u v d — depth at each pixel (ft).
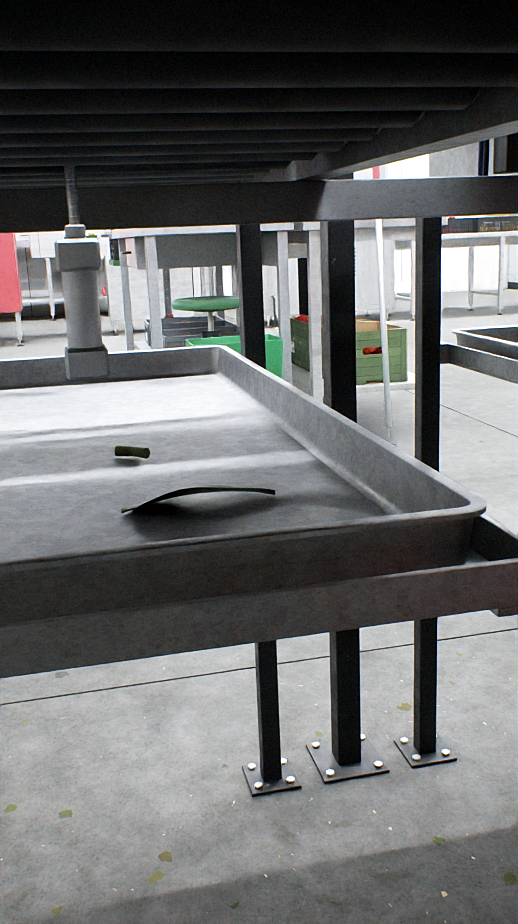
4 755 4.902
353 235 4.011
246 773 4.619
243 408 3.196
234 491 2.075
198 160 2.420
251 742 4.929
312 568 1.514
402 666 5.718
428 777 4.549
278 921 3.634
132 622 1.312
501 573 1.439
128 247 13.151
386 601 1.402
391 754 4.762
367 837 4.117
